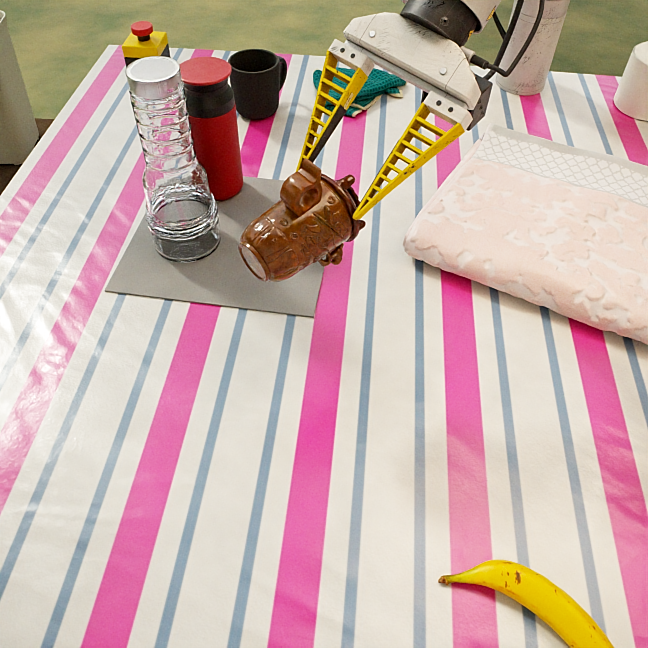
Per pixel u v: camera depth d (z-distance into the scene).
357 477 0.618
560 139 1.023
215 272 0.802
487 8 0.500
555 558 0.567
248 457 0.631
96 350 0.719
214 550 0.568
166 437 0.645
